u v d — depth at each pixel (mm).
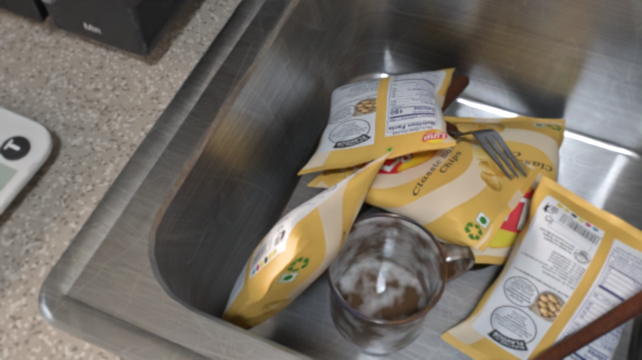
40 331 354
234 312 425
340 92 582
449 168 506
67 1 417
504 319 496
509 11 560
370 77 672
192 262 453
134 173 404
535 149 566
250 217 533
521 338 494
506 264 509
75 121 431
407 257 535
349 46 630
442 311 538
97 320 353
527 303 490
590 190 600
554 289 484
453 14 586
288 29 490
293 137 572
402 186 502
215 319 357
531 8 550
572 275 482
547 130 586
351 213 434
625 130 607
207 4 490
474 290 547
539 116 636
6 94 444
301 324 532
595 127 618
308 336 527
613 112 597
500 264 560
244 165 489
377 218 497
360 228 500
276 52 482
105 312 357
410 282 548
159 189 400
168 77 451
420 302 539
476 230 470
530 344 493
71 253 375
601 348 482
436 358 517
